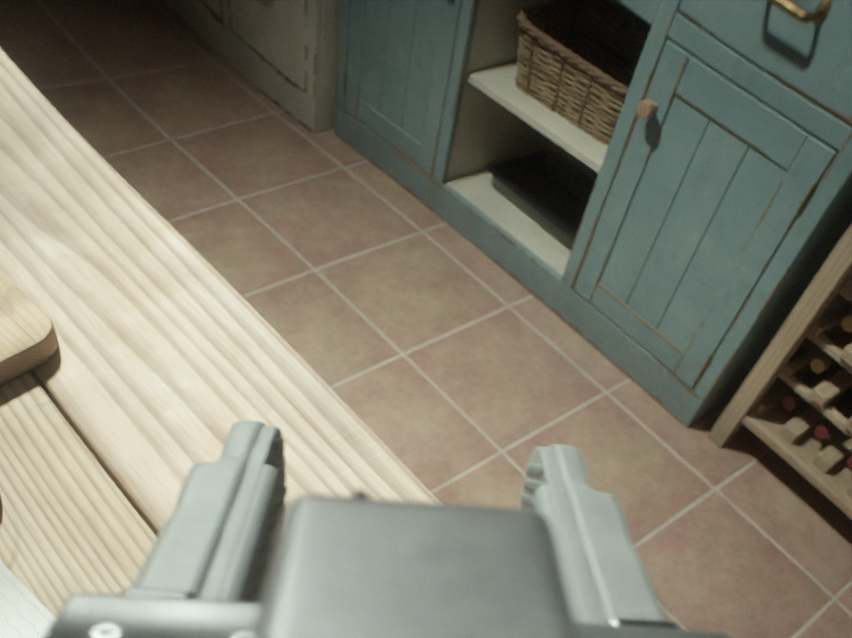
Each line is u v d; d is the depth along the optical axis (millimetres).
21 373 452
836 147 1209
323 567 73
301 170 2051
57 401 451
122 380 463
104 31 2246
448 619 69
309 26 1920
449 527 81
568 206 2000
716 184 1396
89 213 538
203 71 2244
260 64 2162
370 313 1798
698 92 1325
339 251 1895
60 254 512
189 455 443
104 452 435
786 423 1678
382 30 1818
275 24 2019
